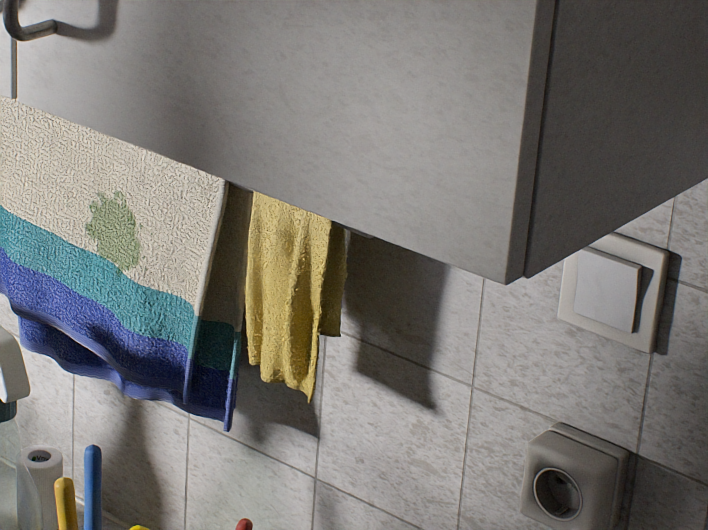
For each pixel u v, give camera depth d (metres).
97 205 1.645
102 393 1.827
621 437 1.447
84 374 1.750
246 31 1.134
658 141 1.157
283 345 1.551
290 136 1.136
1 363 1.604
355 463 1.636
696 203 1.345
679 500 1.429
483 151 1.047
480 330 1.505
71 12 1.226
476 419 1.534
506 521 1.545
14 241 1.716
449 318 1.521
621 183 1.135
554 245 1.091
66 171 1.652
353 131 1.103
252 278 1.552
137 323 1.634
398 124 1.080
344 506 1.660
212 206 1.553
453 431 1.554
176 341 1.636
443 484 1.578
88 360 1.745
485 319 1.498
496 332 1.495
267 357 1.561
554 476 1.463
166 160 1.565
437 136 1.065
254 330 1.576
